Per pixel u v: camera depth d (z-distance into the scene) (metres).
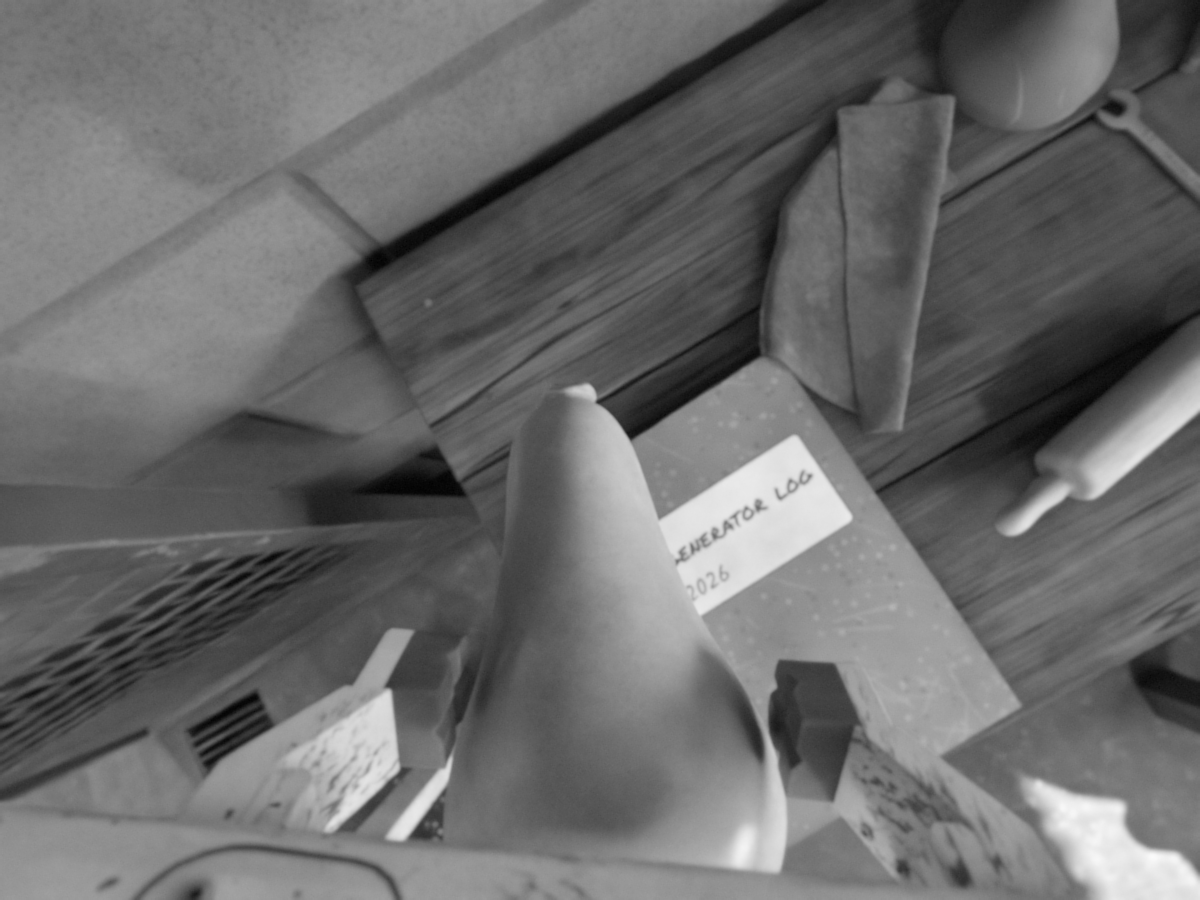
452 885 0.062
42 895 0.059
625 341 0.437
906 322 0.411
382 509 0.697
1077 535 0.402
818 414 0.405
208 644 0.848
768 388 0.409
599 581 0.117
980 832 0.078
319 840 0.066
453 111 0.382
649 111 0.446
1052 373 0.410
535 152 0.463
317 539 0.581
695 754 0.099
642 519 0.131
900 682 0.390
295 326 0.508
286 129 0.332
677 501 0.409
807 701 0.100
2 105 0.253
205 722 1.382
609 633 0.111
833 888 0.064
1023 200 0.419
